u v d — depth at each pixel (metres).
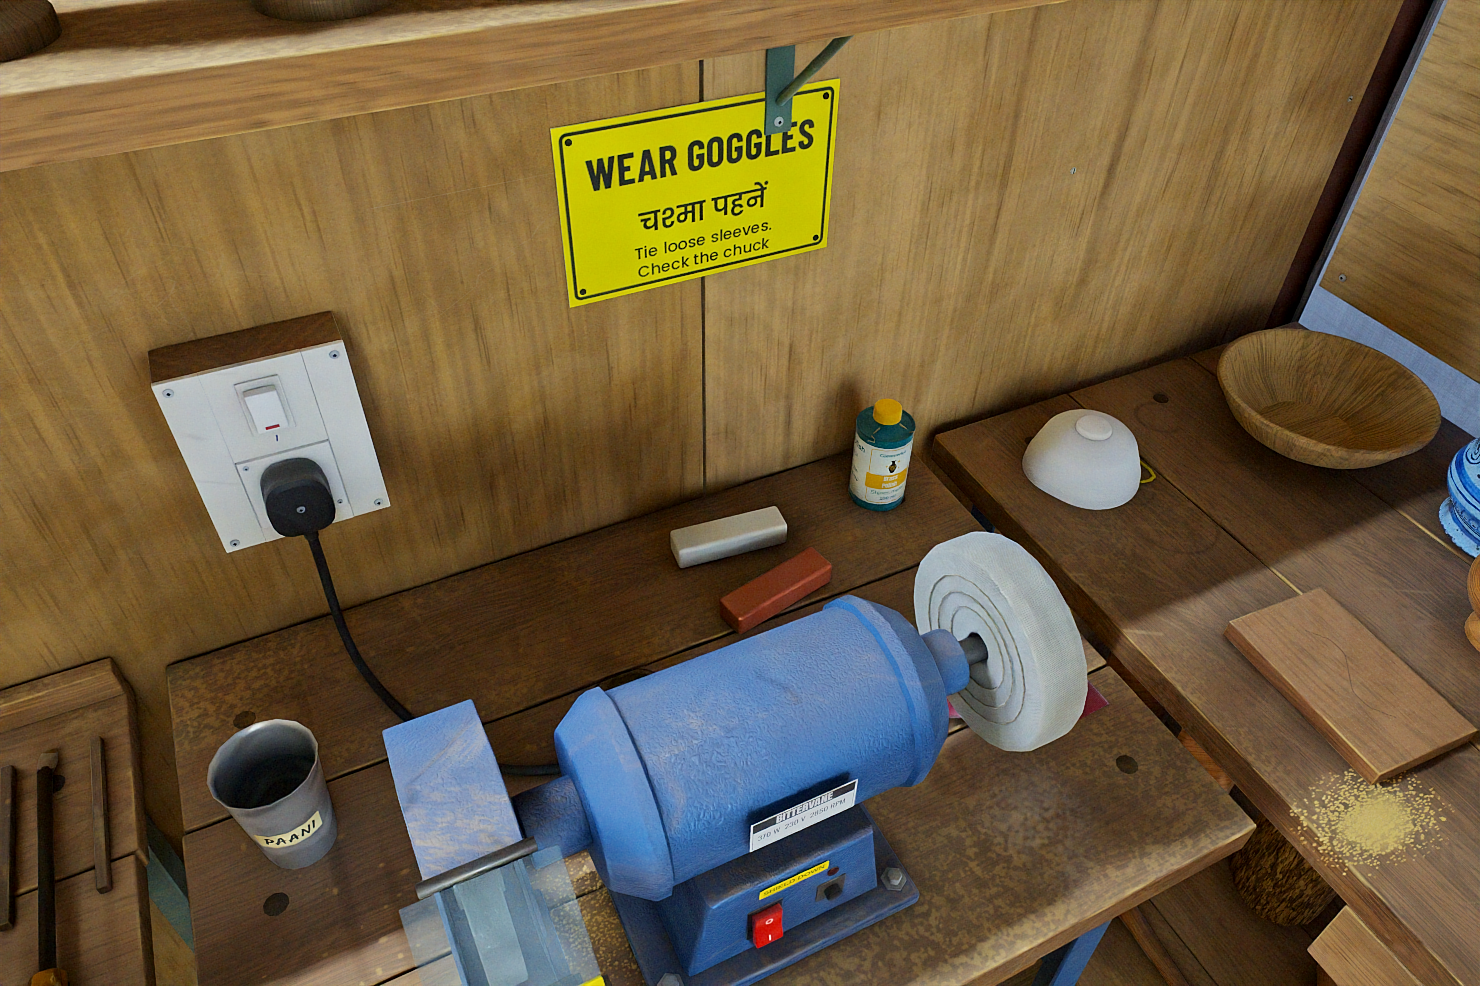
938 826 0.800
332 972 0.710
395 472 0.881
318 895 0.750
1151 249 1.146
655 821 0.571
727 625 0.941
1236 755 0.860
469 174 0.748
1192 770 0.842
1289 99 1.093
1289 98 1.092
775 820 0.598
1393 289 1.192
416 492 0.904
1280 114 1.102
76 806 0.796
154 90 0.445
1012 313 1.109
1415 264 1.160
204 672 0.891
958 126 0.919
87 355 0.707
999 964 0.725
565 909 0.746
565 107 0.749
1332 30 1.057
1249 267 1.251
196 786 0.811
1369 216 1.193
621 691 0.625
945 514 1.054
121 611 0.846
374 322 0.786
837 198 0.909
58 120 0.437
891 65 0.849
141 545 0.816
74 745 0.836
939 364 1.108
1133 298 1.187
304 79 0.469
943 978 0.716
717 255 0.887
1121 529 1.044
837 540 1.023
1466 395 1.170
